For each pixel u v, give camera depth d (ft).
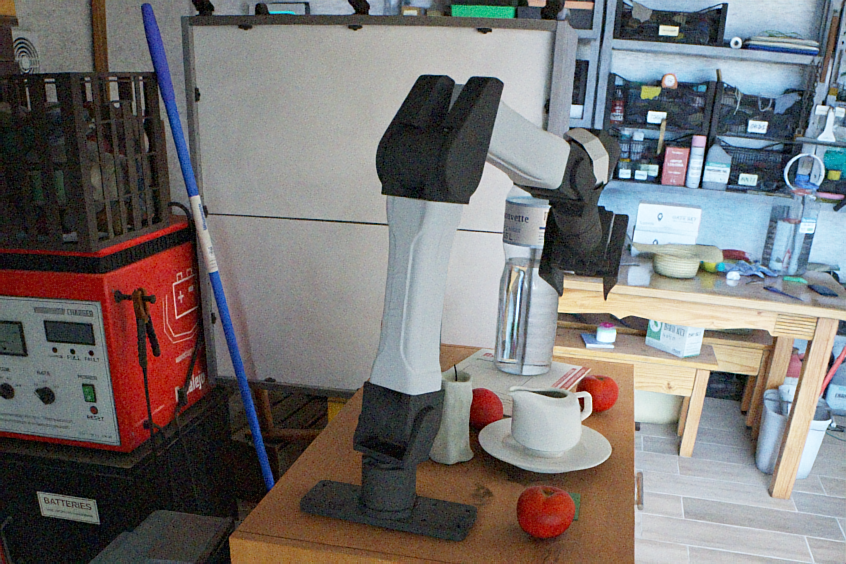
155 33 4.868
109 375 5.270
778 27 11.834
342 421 3.908
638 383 11.046
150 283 5.454
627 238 14.007
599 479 3.458
